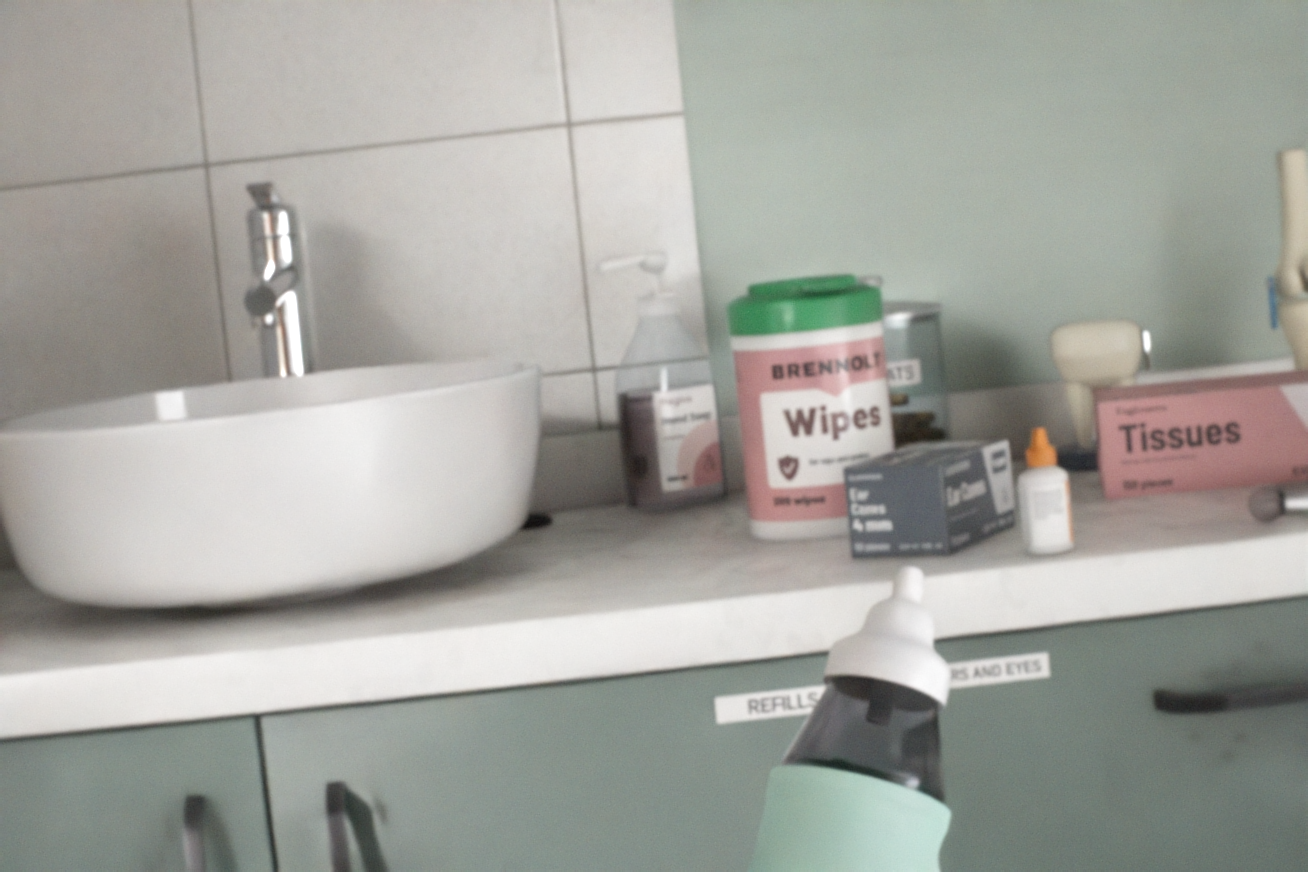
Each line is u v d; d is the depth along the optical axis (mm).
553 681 1762
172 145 2317
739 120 2340
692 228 2339
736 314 1999
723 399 2359
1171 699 1772
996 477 1909
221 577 1820
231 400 2171
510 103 2325
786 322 1973
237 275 2328
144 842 1777
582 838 1787
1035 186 2354
